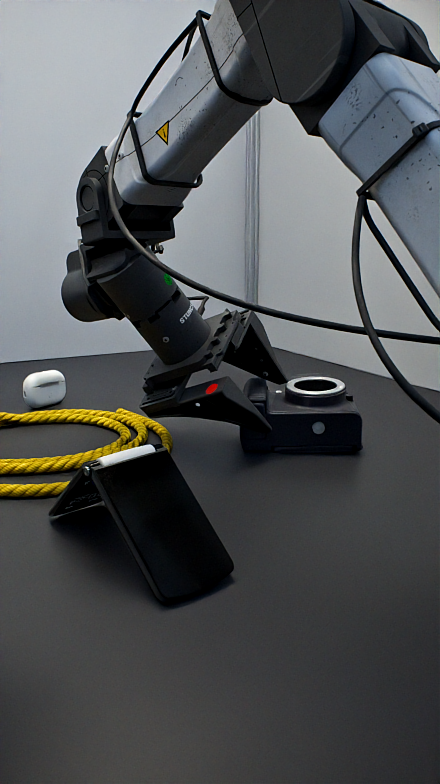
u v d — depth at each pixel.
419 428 0.719
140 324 0.582
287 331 1.216
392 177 0.351
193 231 1.223
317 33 0.347
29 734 0.274
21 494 0.524
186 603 0.374
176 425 0.733
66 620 0.357
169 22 1.117
